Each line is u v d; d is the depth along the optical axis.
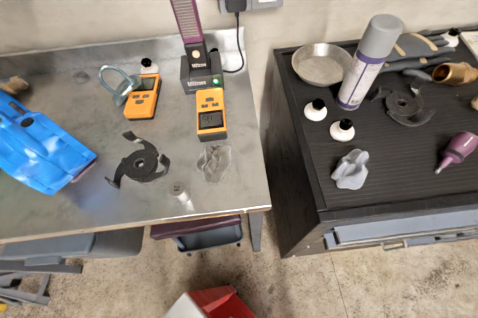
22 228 0.394
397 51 0.485
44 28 0.529
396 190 0.392
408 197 0.384
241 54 0.550
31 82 0.585
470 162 0.410
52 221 0.397
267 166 1.135
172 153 0.455
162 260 1.153
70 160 0.379
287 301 1.039
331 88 0.520
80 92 0.557
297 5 0.548
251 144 0.456
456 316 0.981
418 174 0.404
